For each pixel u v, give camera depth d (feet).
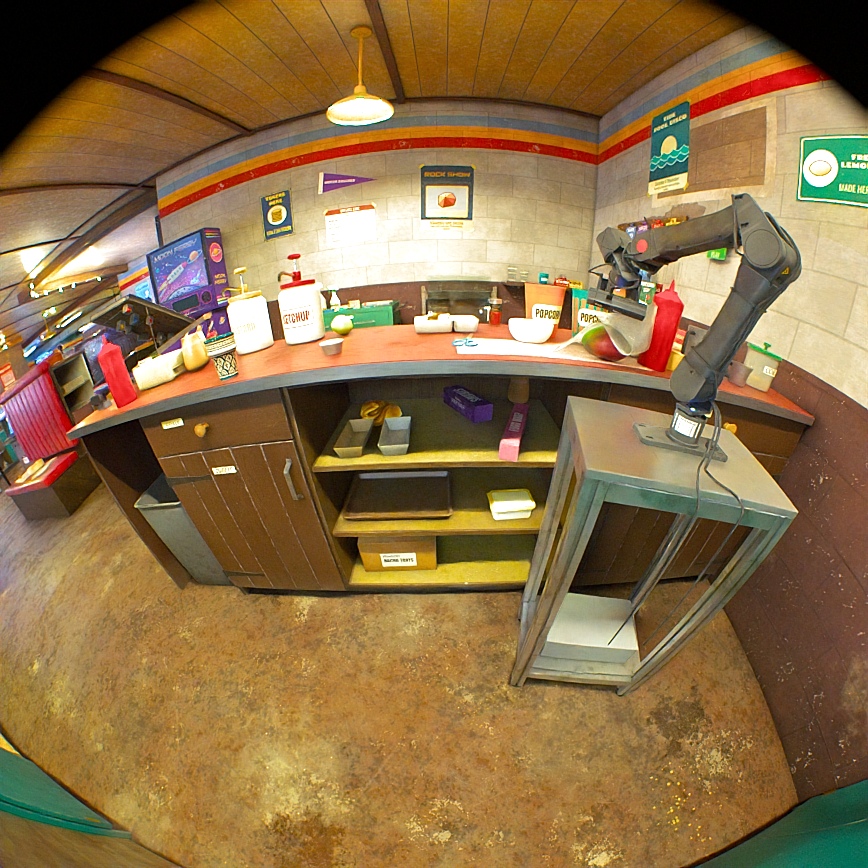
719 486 1.365
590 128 4.129
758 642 3.110
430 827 2.253
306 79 2.201
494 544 4.473
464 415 3.558
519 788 2.527
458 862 1.994
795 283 1.876
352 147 4.654
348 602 4.172
